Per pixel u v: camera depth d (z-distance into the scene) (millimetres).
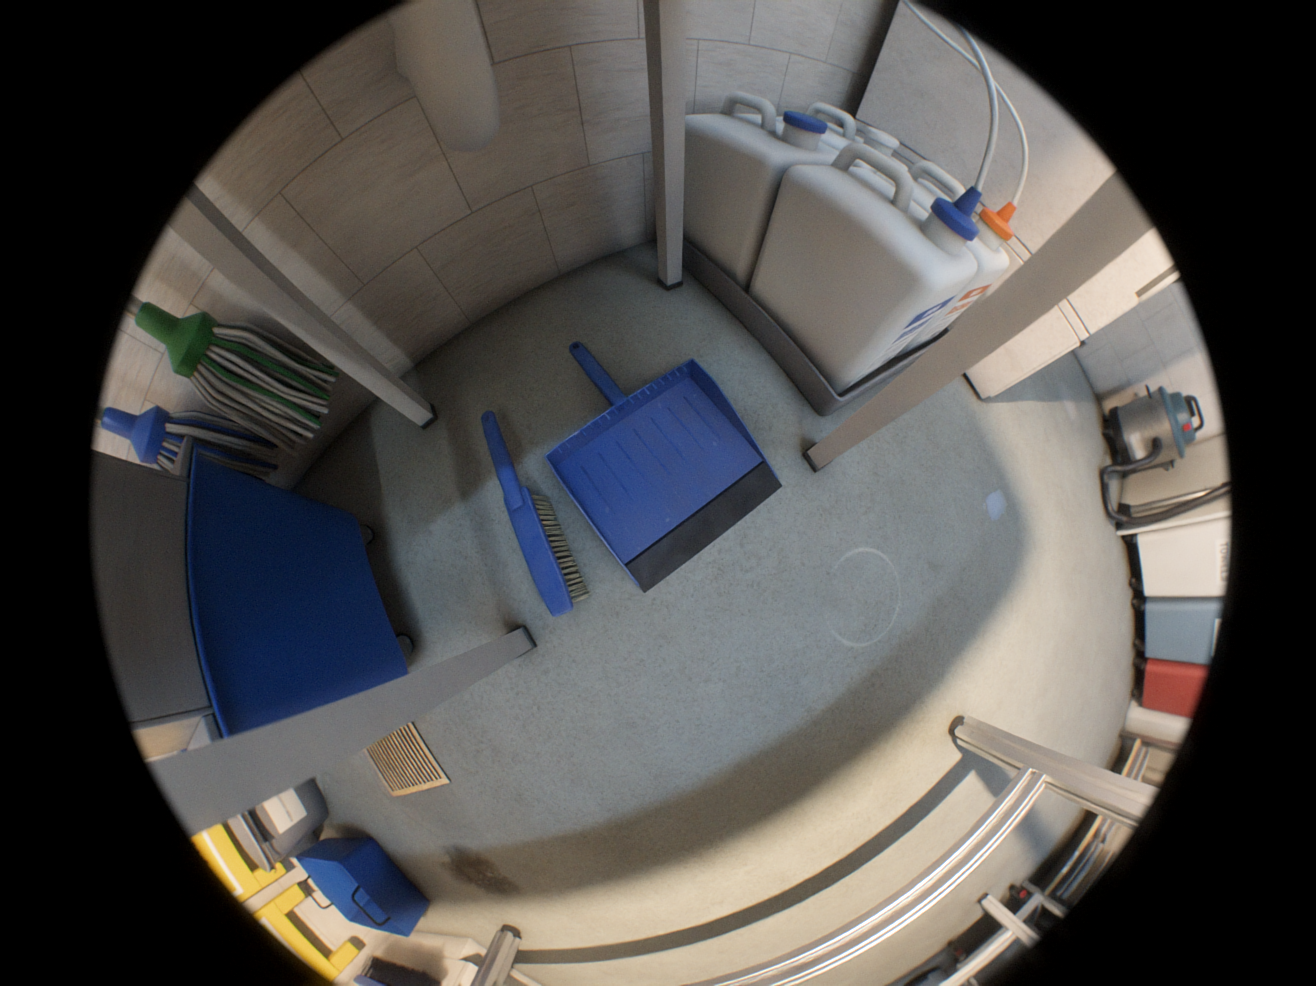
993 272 210
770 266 339
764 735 357
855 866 292
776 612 387
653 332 459
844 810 324
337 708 92
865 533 404
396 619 381
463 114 53
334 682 184
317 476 424
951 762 326
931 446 429
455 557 399
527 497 353
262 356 160
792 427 430
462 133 64
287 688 128
